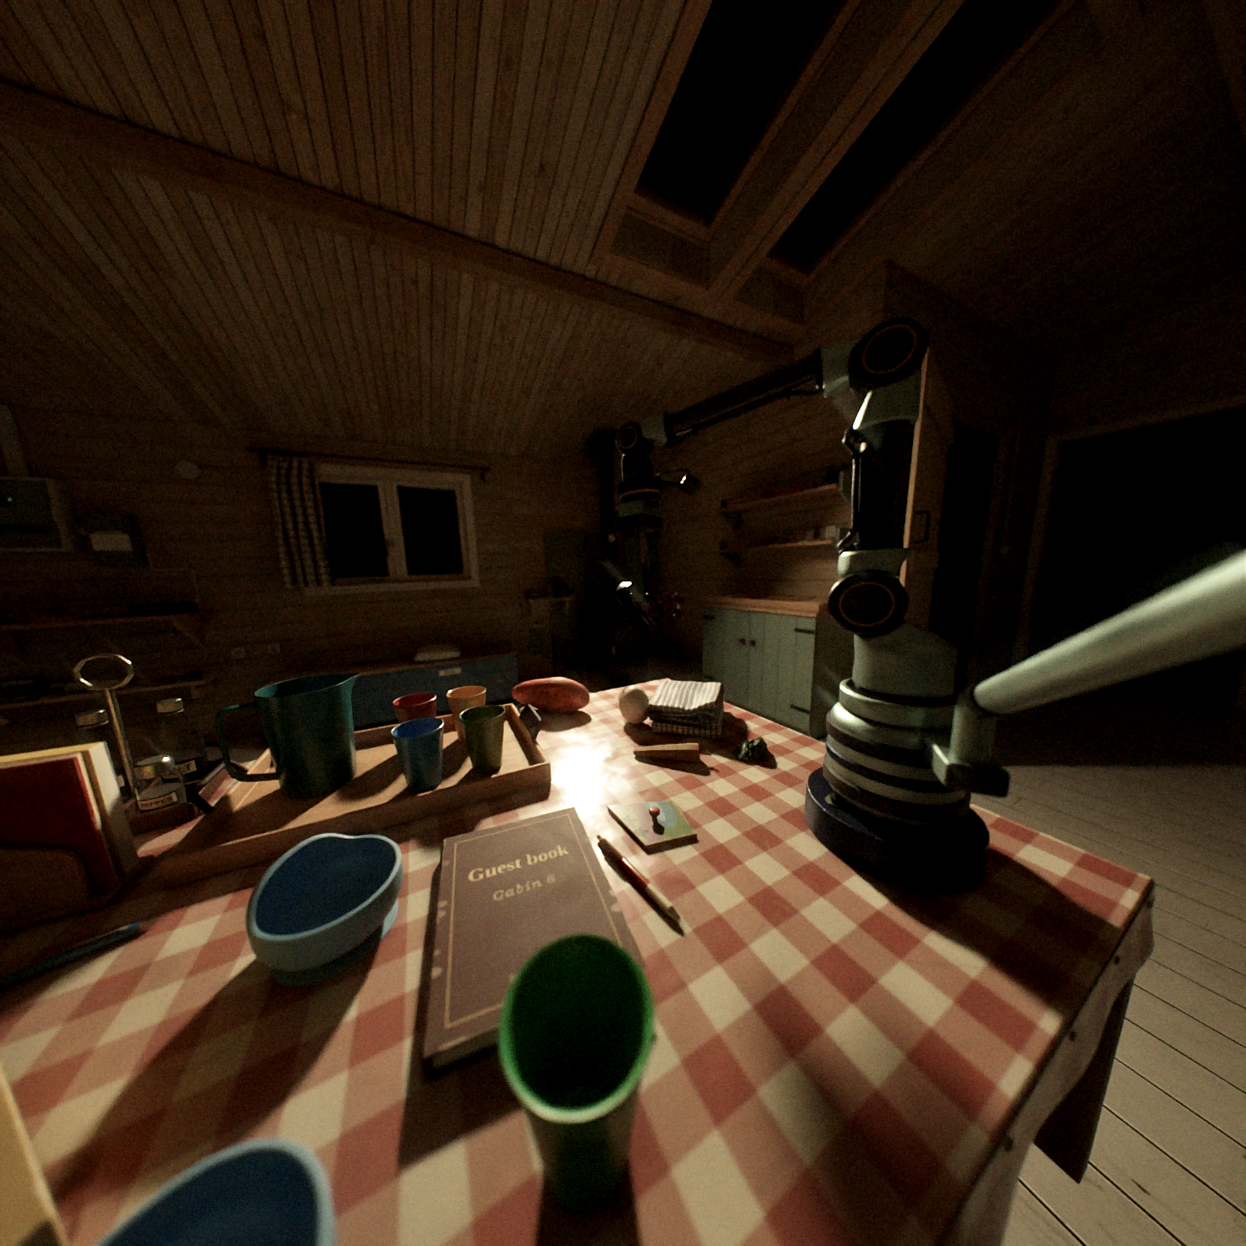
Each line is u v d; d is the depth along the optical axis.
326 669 2.617
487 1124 0.231
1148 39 1.268
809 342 2.305
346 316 1.772
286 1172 0.190
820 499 2.349
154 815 0.517
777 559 2.673
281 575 2.555
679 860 0.433
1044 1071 0.248
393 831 0.500
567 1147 0.173
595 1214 0.198
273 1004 0.301
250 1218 0.187
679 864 0.427
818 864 0.420
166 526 2.277
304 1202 0.187
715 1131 0.225
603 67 1.146
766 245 1.734
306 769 0.562
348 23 1.004
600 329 2.055
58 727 2.191
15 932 0.373
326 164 1.261
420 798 0.520
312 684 0.641
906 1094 0.238
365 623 2.814
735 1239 0.189
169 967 0.333
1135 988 0.918
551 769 0.641
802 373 0.422
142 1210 0.171
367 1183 0.211
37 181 1.198
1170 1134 0.687
